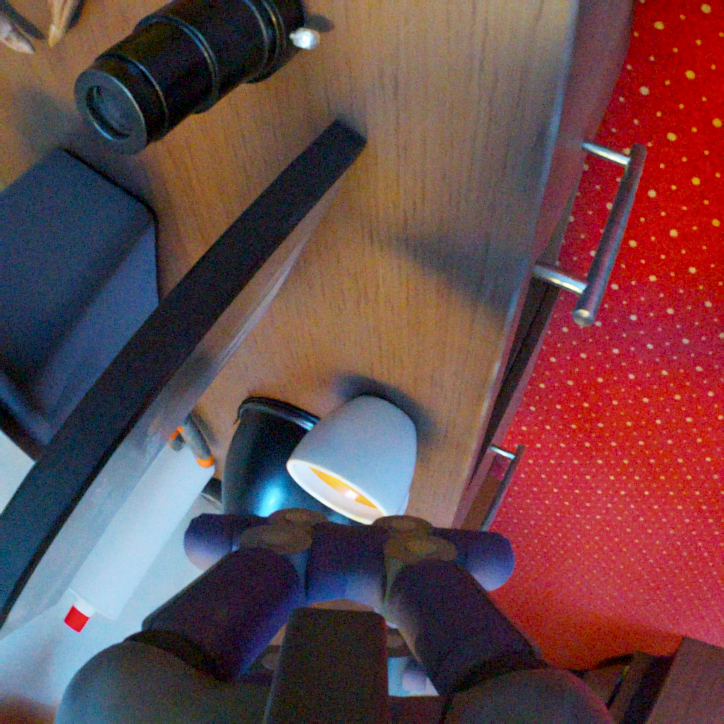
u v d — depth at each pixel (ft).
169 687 0.261
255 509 1.292
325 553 0.512
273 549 0.492
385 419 1.023
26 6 0.647
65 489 0.390
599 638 8.509
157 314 0.460
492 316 0.731
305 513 0.590
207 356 0.602
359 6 0.467
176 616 0.359
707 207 2.222
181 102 0.440
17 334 0.762
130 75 0.395
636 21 1.746
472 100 0.497
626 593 6.265
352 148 0.589
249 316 0.740
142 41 0.405
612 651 8.892
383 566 0.503
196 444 1.900
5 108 0.937
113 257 0.889
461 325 0.779
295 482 1.279
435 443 1.111
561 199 1.145
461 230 0.641
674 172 2.197
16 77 0.826
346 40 0.507
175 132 0.753
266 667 0.518
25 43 0.673
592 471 4.482
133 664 0.267
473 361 0.831
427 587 0.442
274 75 0.587
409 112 0.545
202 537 0.539
